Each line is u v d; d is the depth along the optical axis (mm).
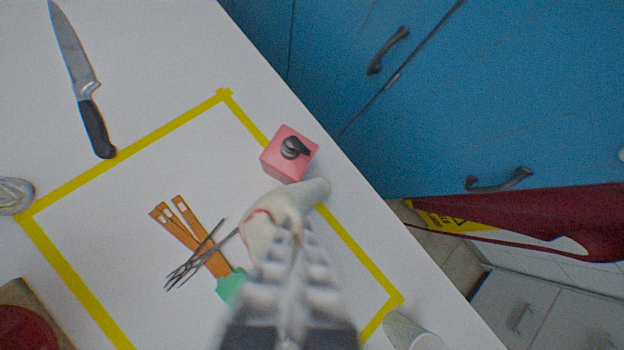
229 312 72
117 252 377
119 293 366
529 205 454
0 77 395
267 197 221
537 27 220
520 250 1083
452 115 359
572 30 204
